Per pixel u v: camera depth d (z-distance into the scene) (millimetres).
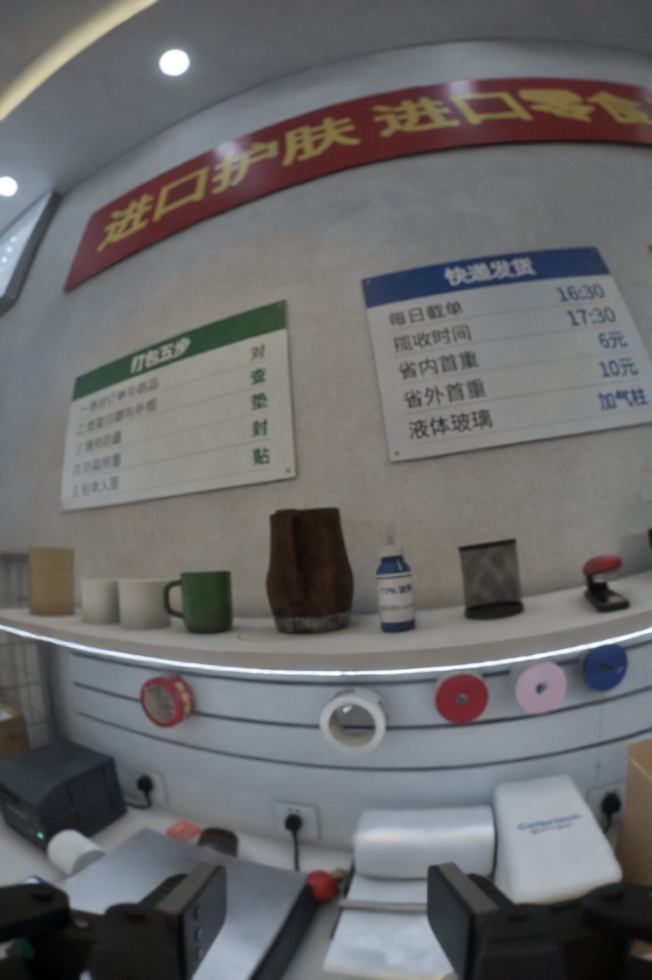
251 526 716
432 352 673
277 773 569
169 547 765
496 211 701
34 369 1128
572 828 264
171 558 758
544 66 772
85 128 1228
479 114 773
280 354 776
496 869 298
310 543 501
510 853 262
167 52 953
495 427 609
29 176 1376
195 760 620
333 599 483
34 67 850
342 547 529
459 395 641
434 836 356
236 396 786
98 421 919
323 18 887
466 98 805
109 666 729
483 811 378
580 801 309
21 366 1176
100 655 743
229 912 265
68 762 543
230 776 592
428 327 686
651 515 440
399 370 686
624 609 298
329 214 841
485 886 51
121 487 839
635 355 543
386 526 473
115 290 1054
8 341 1288
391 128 855
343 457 689
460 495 610
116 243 1124
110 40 805
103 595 577
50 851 333
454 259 707
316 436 715
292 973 203
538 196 675
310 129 966
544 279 630
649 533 435
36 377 1109
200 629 502
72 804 462
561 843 246
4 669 891
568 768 421
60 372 1054
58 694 793
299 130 981
